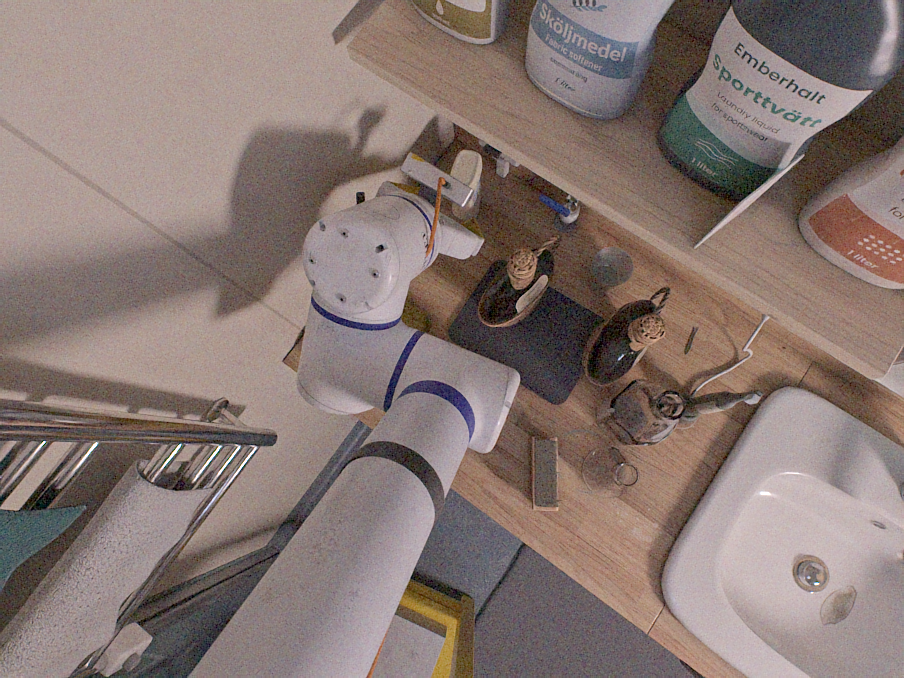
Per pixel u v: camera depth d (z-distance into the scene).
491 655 1.629
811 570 0.906
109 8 0.356
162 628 1.073
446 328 0.923
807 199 0.489
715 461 0.858
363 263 0.512
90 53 0.363
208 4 0.415
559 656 1.621
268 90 0.523
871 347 0.460
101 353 0.541
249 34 0.465
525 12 0.542
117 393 0.600
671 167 0.501
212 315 0.668
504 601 1.655
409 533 0.382
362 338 0.566
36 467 0.559
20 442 0.417
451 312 0.928
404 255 0.533
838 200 0.425
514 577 1.667
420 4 0.527
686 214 0.491
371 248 0.504
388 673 1.411
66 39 0.345
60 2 0.330
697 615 0.798
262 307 0.762
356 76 0.630
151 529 0.633
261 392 0.933
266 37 0.482
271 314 0.797
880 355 0.458
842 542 0.924
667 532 0.840
